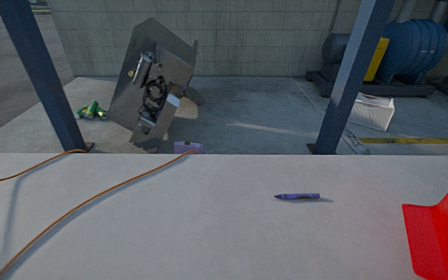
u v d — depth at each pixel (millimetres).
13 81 2996
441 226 309
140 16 2744
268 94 2628
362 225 335
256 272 279
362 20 1187
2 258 293
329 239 316
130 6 2684
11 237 318
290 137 1878
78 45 2941
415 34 2248
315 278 274
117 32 2848
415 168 440
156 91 1521
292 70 3103
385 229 329
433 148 1749
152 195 383
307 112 2253
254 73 3133
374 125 1991
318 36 2854
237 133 1929
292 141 1829
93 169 437
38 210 357
